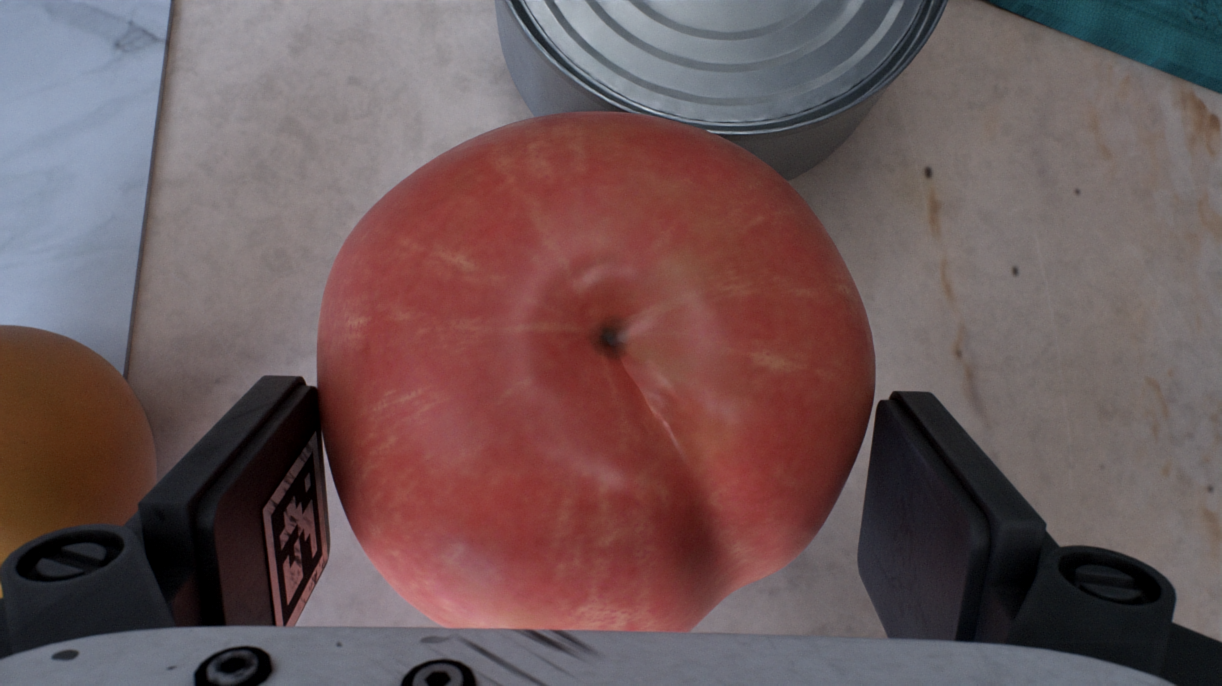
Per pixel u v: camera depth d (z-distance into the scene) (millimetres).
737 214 117
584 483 106
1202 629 181
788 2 167
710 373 110
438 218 116
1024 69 203
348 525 175
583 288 112
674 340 111
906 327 189
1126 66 205
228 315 181
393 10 196
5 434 129
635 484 107
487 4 198
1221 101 204
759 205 120
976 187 197
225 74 191
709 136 128
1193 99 204
